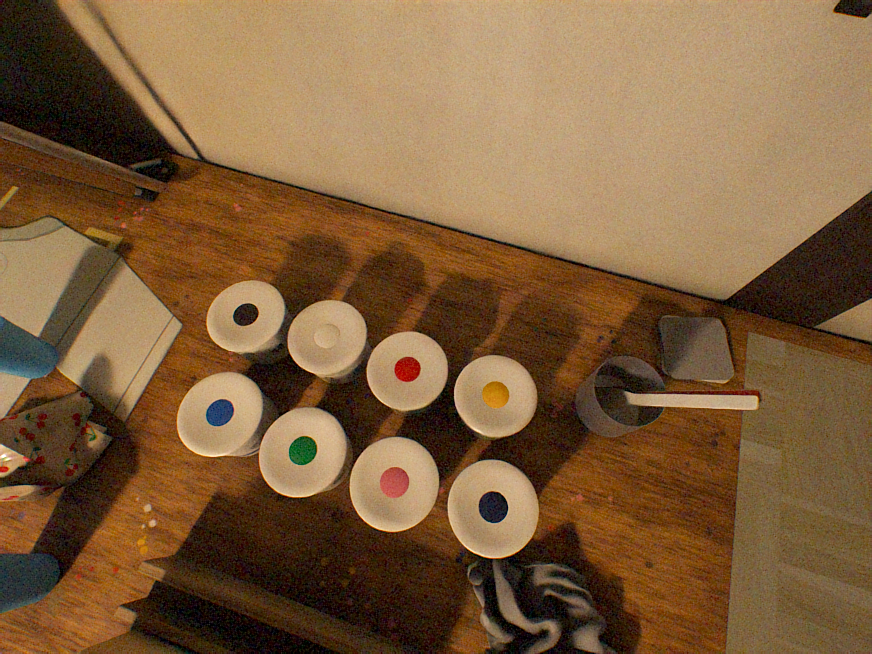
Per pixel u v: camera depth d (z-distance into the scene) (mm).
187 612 479
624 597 501
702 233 539
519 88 441
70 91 689
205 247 676
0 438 492
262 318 549
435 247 677
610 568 512
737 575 509
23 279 652
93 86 659
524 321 631
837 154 400
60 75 660
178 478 549
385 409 582
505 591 472
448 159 562
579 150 486
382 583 506
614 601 500
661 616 494
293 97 550
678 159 457
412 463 483
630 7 348
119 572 510
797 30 327
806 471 553
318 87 522
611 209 551
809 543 522
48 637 486
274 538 523
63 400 557
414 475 478
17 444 503
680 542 523
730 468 555
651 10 345
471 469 480
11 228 685
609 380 596
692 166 459
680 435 570
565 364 606
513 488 474
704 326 618
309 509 536
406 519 460
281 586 505
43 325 624
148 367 600
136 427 573
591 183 523
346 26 440
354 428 573
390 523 459
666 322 621
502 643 471
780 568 512
